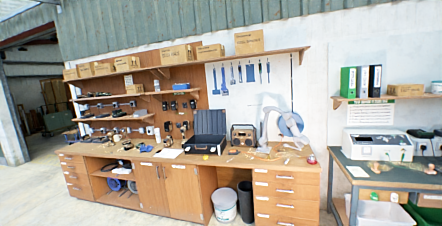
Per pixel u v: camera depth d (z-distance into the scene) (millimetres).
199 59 1901
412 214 1460
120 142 2594
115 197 2518
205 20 2041
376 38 1574
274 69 1908
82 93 2891
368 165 1441
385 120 1683
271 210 1647
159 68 2096
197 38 2119
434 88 1426
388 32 1554
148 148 2176
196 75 2200
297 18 1758
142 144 2300
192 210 1943
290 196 1562
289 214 1600
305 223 1570
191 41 2150
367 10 1569
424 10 1440
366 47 1613
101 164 2598
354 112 1753
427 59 1487
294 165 1498
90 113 2760
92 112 2907
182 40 2183
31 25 2980
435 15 1424
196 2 1998
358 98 1545
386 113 1669
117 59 2241
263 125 1783
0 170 4107
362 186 1292
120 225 2136
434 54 1464
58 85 8423
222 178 2398
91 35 2565
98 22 2478
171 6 2132
